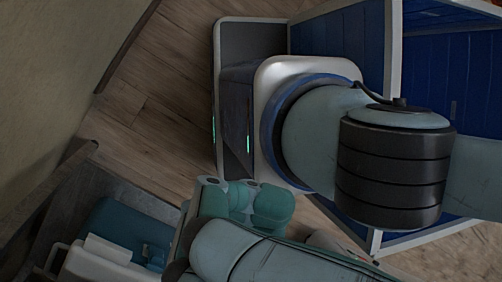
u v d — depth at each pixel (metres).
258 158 0.500
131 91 1.001
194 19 0.998
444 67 0.817
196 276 0.096
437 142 0.240
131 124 1.028
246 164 0.581
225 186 0.141
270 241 0.088
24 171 0.598
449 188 0.260
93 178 0.848
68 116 0.752
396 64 0.468
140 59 0.984
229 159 0.959
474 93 0.718
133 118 1.025
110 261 0.594
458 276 1.844
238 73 0.610
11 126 0.411
